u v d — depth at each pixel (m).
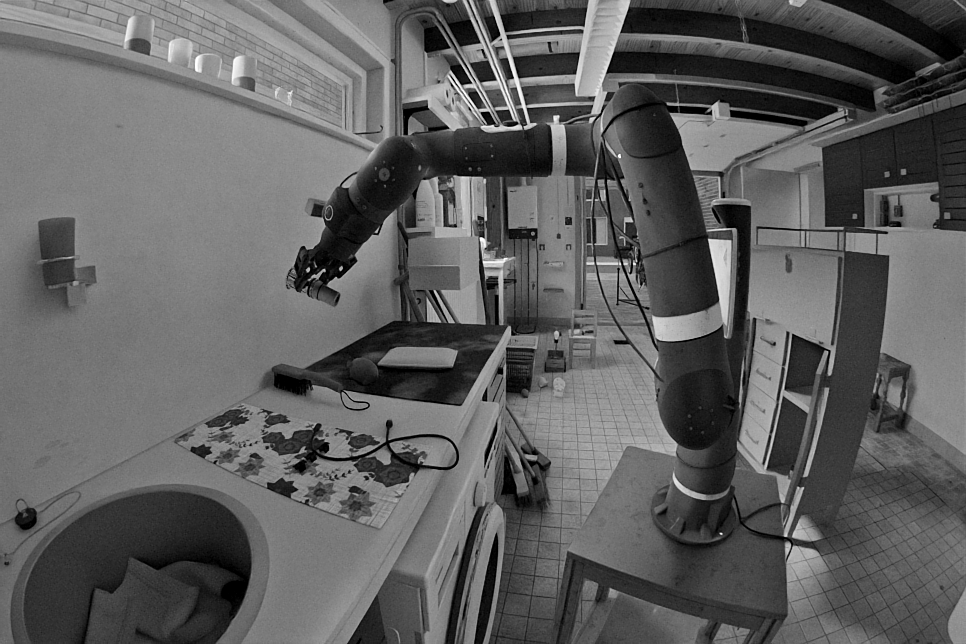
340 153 1.302
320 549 0.406
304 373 0.905
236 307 0.851
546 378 3.456
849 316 0.878
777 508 0.533
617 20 1.471
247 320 0.889
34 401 0.342
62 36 0.314
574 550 0.598
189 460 0.563
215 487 0.501
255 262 0.917
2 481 0.248
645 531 0.606
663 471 0.786
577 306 5.343
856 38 1.046
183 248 0.689
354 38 1.311
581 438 2.329
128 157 0.532
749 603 0.359
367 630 0.390
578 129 0.599
